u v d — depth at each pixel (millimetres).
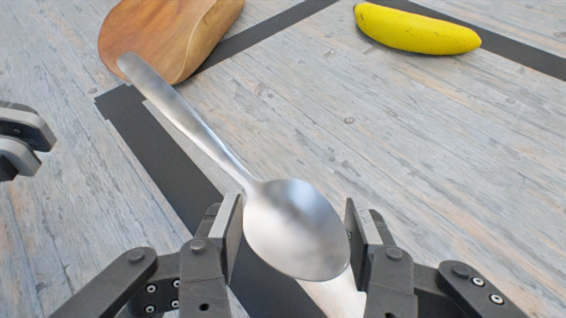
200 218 252
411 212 240
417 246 224
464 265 96
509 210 235
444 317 96
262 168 277
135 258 96
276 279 217
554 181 246
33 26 476
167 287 99
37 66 408
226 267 116
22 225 262
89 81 379
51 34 457
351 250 130
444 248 221
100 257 238
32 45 442
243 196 261
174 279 99
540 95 304
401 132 290
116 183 281
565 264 209
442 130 287
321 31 405
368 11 362
